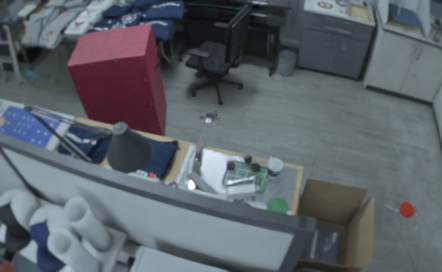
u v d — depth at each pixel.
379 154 2.984
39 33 3.097
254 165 1.772
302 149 3.030
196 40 3.700
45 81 3.759
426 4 2.790
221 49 3.300
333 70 3.633
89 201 0.951
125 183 0.750
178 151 1.883
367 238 1.690
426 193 2.675
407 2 3.061
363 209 1.888
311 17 3.195
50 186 0.984
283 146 3.053
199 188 1.693
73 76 2.283
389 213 2.567
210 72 3.098
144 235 1.034
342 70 3.593
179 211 0.788
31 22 3.024
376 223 2.513
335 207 2.023
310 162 2.934
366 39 3.180
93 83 2.368
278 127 3.205
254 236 0.785
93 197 0.909
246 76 3.704
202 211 0.733
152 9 3.067
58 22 3.083
